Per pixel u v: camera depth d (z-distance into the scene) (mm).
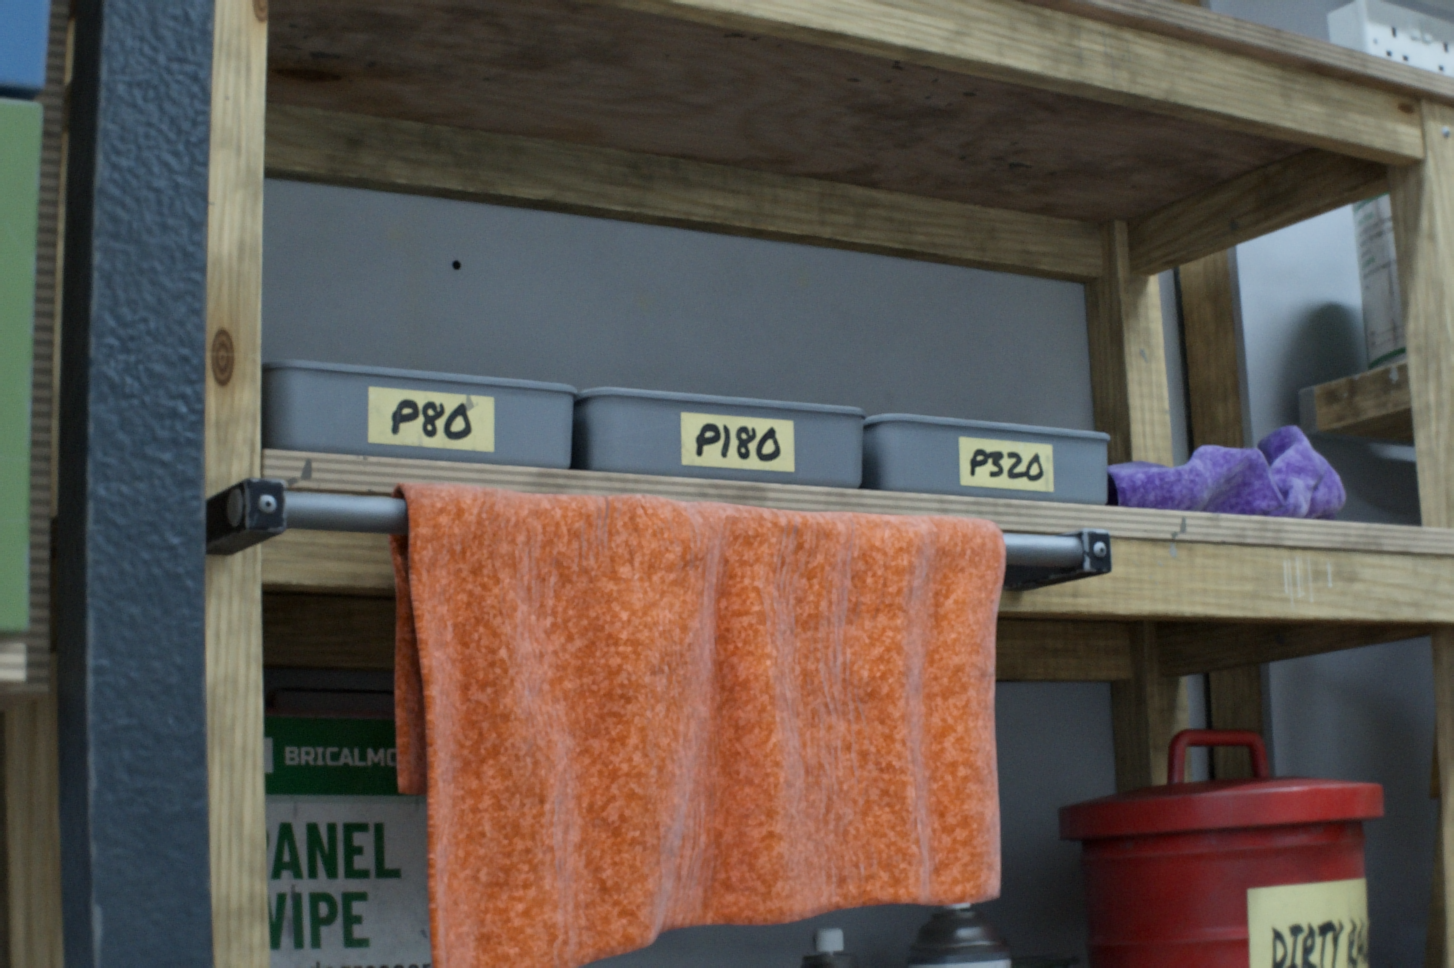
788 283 1709
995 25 1348
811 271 1722
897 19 1308
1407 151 1535
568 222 1617
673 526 1072
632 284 1636
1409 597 1456
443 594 1010
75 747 679
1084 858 1490
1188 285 1909
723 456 1198
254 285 1066
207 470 1038
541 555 1039
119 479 686
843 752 1111
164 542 691
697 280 1666
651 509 1073
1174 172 1716
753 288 1691
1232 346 1859
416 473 1097
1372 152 1527
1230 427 1856
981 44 1339
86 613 675
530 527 1037
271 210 1497
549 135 1580
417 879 1298
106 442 686
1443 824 1494
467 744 1002
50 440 722
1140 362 1822
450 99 1496
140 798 672
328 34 1367
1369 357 1796
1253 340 1849
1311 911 1410
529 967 992
